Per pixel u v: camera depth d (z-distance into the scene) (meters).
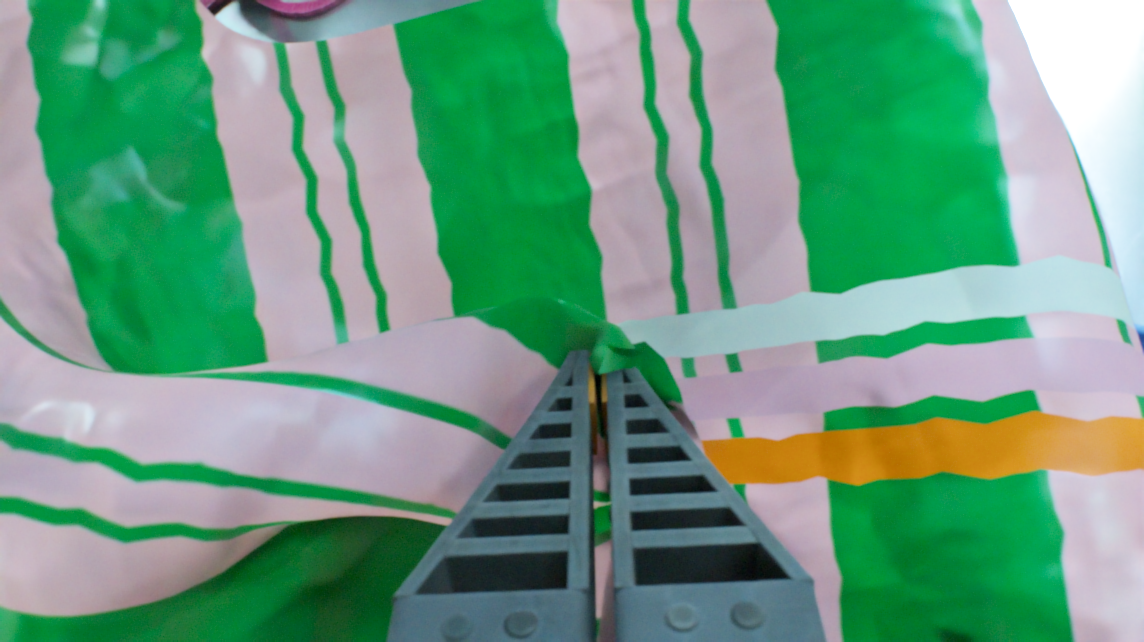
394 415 0.175
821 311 0.209
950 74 0.195
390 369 0.177
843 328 0.204
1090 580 0.168
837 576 0.195
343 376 0.173
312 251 0.261
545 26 0.243
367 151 0.256
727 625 0.129
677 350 0.230
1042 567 0.172
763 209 0.220
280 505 0.170
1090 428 0.175
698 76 0.228
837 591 0.195
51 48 0.256
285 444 0.167
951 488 0.183
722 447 0.217
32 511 0.168
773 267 0.218
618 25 0.237
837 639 0.193
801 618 0.129
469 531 0.152
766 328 0.217
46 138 0.249
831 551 0.197
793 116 0.215
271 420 0.167
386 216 0.258
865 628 0.190
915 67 0.198
